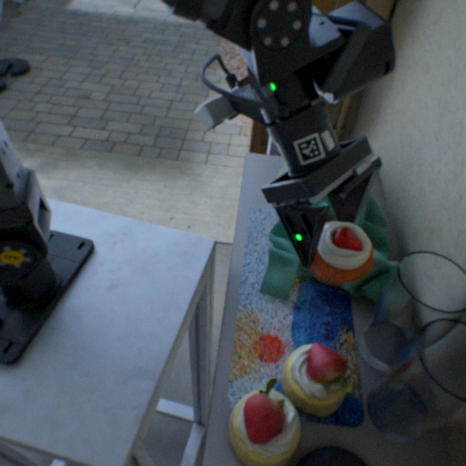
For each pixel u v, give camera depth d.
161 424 1.285
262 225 0.643
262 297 0.546
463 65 0.498
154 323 0.464
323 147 0.352
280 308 0.536
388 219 0.680
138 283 0.501
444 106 0.536
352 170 0.366
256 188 0.709
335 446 0.412
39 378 0.410
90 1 3.953
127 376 0.418
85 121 2.465
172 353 0.453
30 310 0.452
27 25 3.419
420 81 0.628
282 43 0.287
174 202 2.019
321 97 0.974
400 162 0.671
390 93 0.765
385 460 0.417
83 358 0.428
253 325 0.514
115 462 0.363
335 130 1.039
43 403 0.393
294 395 0.428
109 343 0.442
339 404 0.432
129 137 2.384
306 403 0.421
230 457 0.407
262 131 1.081
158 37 3.468
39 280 0.439
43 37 3.274
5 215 0.345
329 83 0.323
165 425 1.284
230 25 0.277
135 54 3.197
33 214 0.361
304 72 0.339
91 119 2.487
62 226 0.558
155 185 2.099
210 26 0.276
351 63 0.321
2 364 0.417
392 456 0.420
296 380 0.428
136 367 0.426
